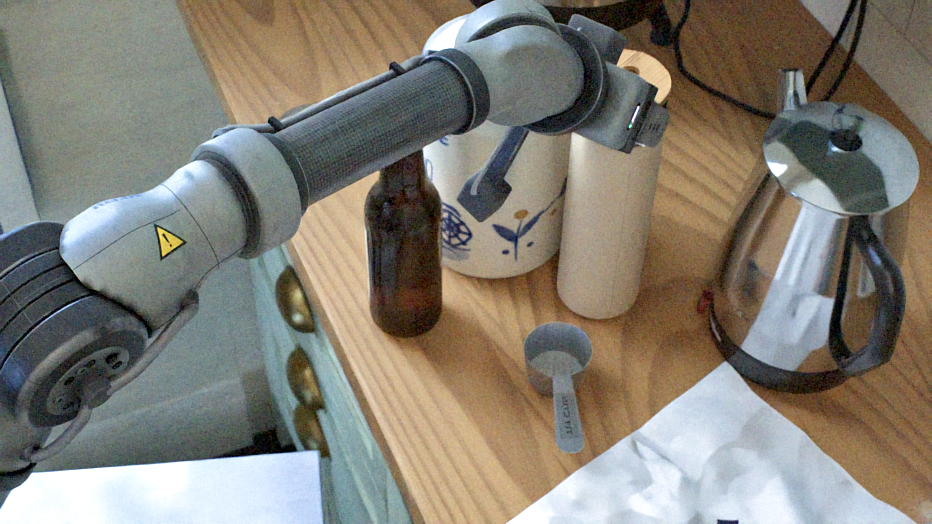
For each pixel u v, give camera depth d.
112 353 0.602
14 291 0.584
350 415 1.424
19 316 0.579
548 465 1.042
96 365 0.600
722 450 1.041
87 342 0.580
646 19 1.401
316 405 1.570
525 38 0.742
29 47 1.453
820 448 1.054
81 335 0.578
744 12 1.412
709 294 1.116
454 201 1.100
